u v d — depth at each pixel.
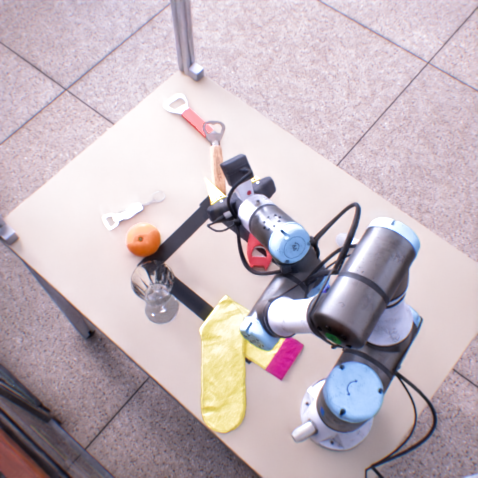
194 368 1.143
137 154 1.357
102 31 2.472
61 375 1.848
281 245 0.915
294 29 2.483
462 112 2.301
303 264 0.970
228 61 2.405
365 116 2.290
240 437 1.089
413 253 0.805
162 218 1.285
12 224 1.276
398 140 2.242
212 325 1.175
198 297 1.206
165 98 1.427
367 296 0.759
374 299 0.762
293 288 0.949
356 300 0.755
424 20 2.510
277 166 1.345
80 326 1.790
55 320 1.925
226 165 0.994
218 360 1.148
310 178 1.332
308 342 1.167
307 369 1.144
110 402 1.813
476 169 2.188
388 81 2.365
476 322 1.187
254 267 1.236
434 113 2.298
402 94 2.337
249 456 1.074
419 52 2.433
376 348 0.958
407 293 1.213
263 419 1.103
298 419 1.103
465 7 2.545
